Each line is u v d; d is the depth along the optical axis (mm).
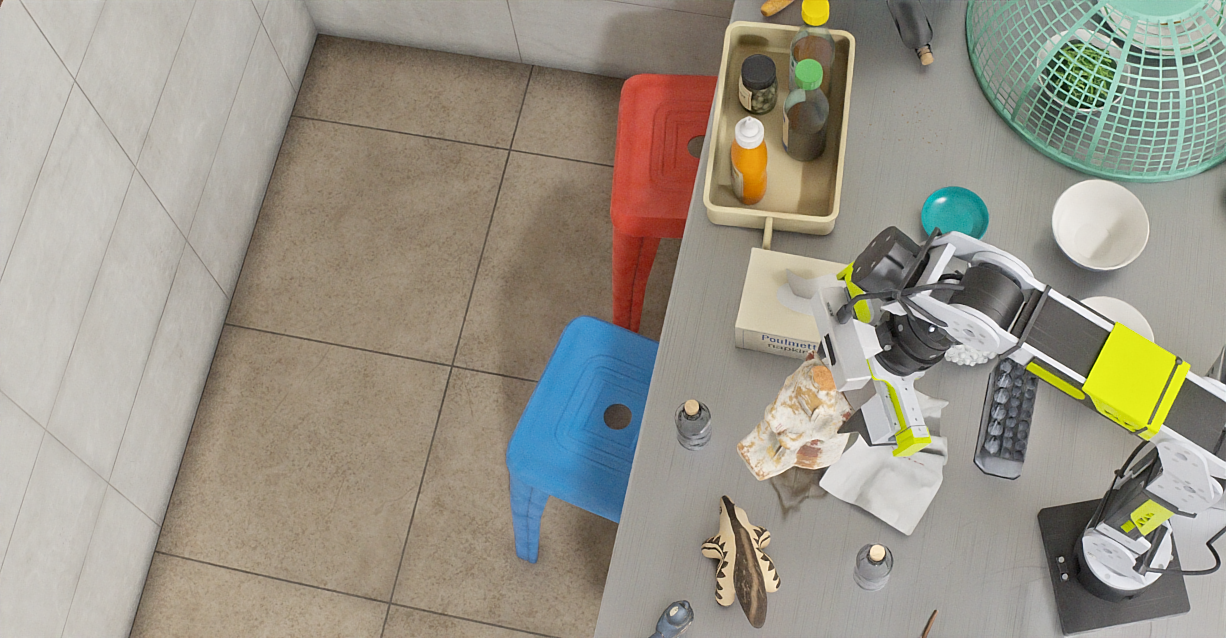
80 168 2220
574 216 2866
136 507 2597
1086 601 1800
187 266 2641
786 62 2088
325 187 2920
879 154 2036
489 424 2737
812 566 1854
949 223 1990
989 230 1989
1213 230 1969
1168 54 2043
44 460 2258
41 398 2220
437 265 2849
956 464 1885
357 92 2987
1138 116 2032
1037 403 1905
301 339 2816
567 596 2622
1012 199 2002
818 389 1593
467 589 2637
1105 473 1868
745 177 1950
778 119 2059
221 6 2588
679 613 1794
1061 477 1870
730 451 1910
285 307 2840
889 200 2012
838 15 2113
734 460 1905
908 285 1468
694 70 2879
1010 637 1808
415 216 2887
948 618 1821
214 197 2702
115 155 2319
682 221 2356
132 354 2491
